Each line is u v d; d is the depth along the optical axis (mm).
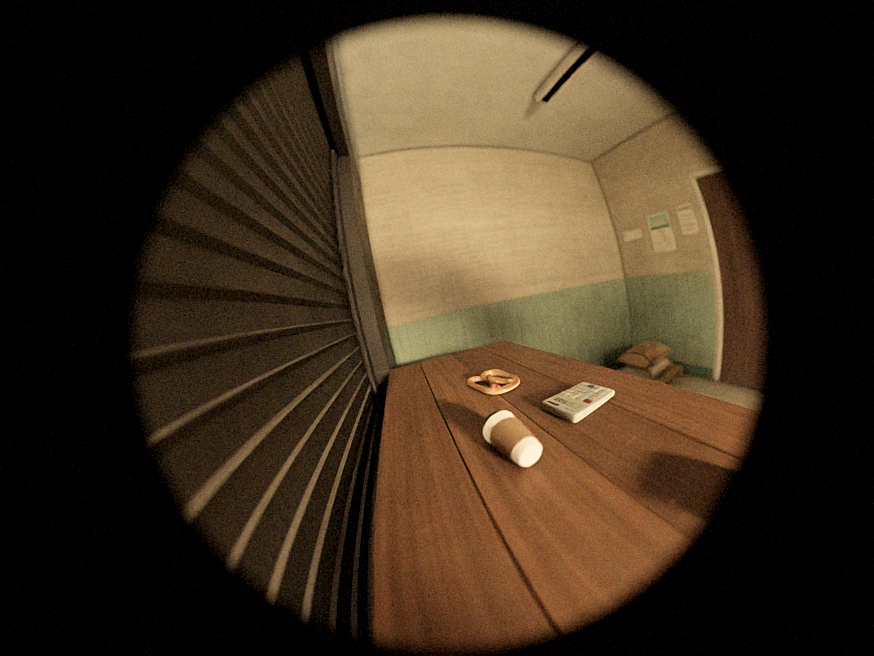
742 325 891
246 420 213
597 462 264
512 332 2076
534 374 680
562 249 2122
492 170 1901
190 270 142
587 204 2157
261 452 219
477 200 1903
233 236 228
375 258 1783
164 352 95
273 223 367
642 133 1217
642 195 1665
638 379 441
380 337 1156
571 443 329
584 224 2163
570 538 164
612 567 104
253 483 176
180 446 93
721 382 1159
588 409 387
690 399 279
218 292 191
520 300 2065
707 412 220
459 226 1895
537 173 1998
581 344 2263
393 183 1740
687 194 1116
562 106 1170
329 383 576
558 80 805
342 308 911
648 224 1749
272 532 160
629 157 1567
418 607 115
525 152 1950
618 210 2088
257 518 143
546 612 86
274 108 269
